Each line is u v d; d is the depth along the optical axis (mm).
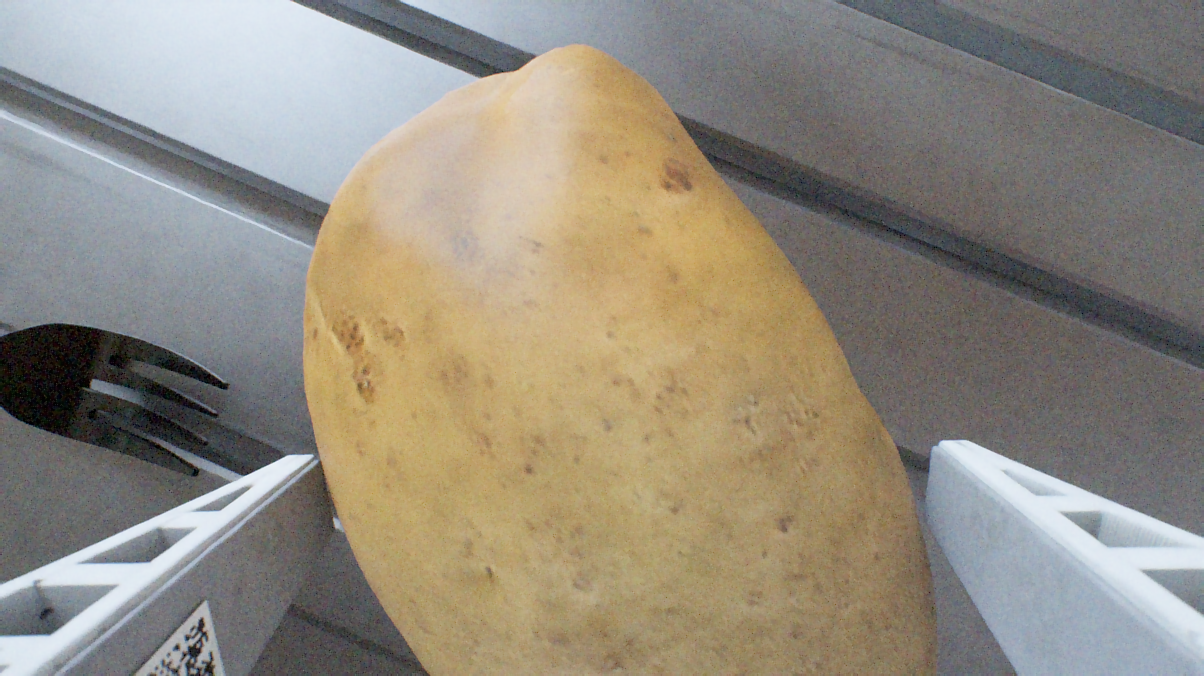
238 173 159
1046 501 74
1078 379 153
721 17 166
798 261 156
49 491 145
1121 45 166
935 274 156
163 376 149
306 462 95
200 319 152
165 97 160
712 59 164
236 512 79
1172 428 151
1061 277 158
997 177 160
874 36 166
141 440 138
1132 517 70
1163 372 153
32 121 171
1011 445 150
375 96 161
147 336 151
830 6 167
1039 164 161
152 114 159
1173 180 161
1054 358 153
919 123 162
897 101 163
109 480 146
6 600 63
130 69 161
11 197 155
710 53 164
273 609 83
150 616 63
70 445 147
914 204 159
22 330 143
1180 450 150
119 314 151
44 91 161
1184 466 150
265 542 82
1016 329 154
